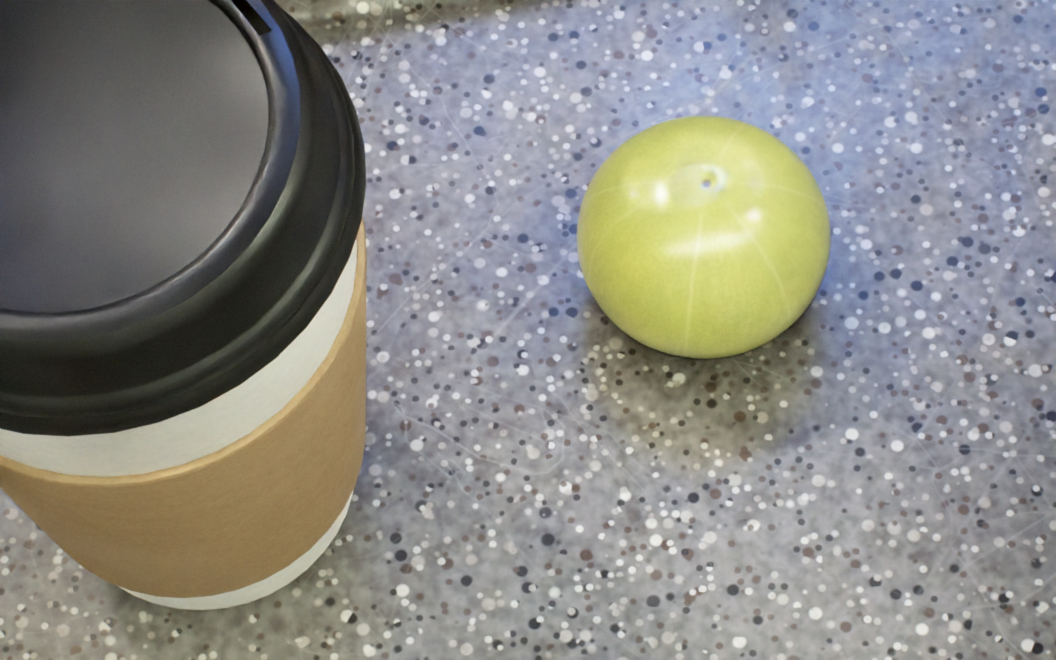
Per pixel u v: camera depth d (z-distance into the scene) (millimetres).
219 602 408
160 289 319
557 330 433
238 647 413
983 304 430
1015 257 434
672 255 406
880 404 424
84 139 330
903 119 446
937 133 444
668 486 420
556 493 421
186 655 413
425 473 424
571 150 447
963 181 440
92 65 334
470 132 450
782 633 409
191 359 323
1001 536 413
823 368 427
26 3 339
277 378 339
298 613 415
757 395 426
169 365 322
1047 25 452
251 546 383
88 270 323
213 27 334
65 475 347
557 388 429
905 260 435
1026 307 430
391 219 444
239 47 333
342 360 357
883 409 424
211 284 319
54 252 324
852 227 438
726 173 408
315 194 327
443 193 445
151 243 324
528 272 438
